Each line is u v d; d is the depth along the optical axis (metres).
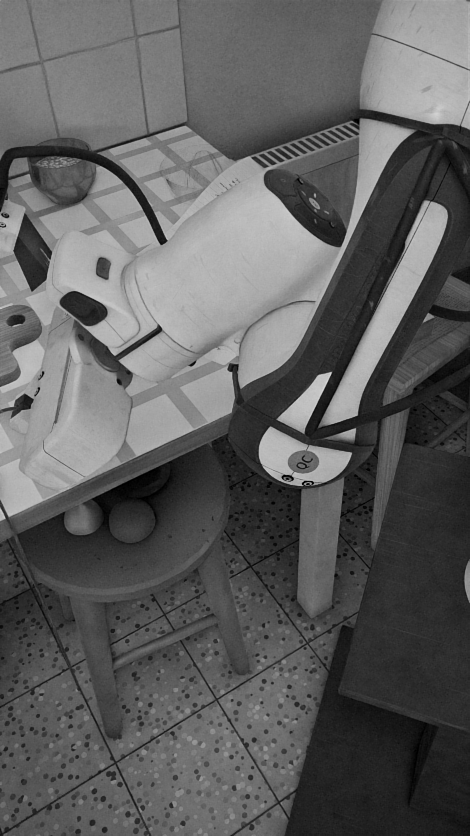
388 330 0.451
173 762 1.293
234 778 1.272
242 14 1.222
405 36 0.404
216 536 1.072
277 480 0.516
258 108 1.346
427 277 0.431
